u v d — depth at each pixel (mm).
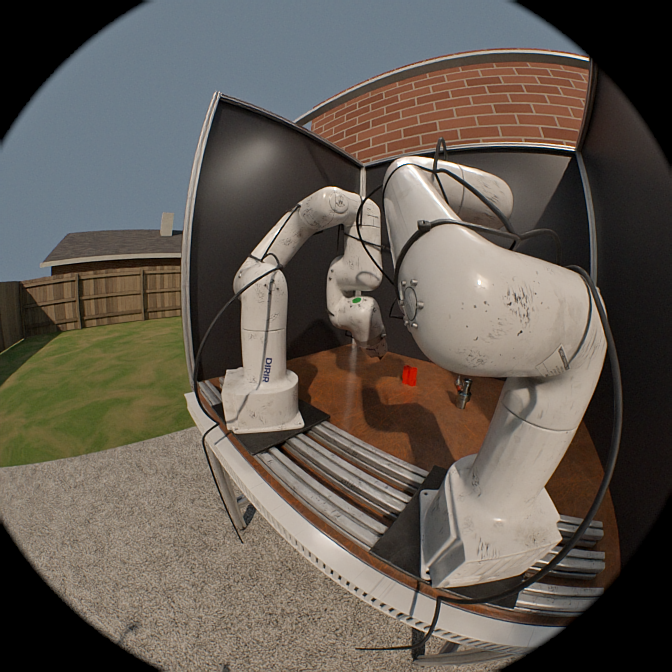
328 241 870
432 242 104
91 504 478
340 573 151
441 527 134
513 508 106
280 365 378
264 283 330
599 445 211
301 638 247
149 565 367
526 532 87
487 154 545
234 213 569
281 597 419
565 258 449
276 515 229
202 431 423
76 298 3979
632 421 123
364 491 250
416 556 142
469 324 88
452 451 352
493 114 507
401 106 787
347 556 174
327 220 382
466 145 576
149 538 496
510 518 106
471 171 185
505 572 79
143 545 446
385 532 179
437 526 143
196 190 467
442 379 697
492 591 73
